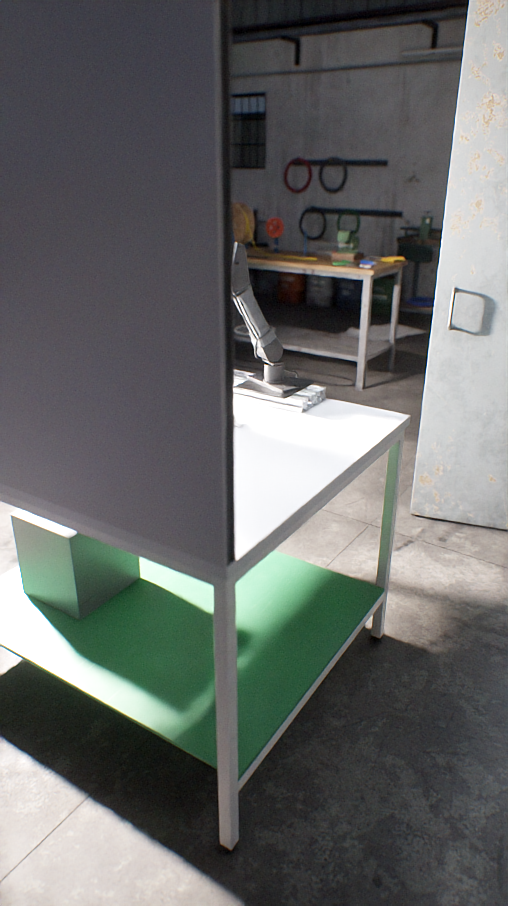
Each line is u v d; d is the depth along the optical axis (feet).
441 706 6.501
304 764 5.865
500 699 6.589
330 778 5.733
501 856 5.094
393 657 7.143
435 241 20.381
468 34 7.419
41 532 6.353
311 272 15.265
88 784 5.665
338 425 6.081
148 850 5.124
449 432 9.286
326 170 23.728
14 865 5.010
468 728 6.249
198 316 3.374
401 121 21.690
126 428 3.967
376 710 6.449
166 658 6.034
